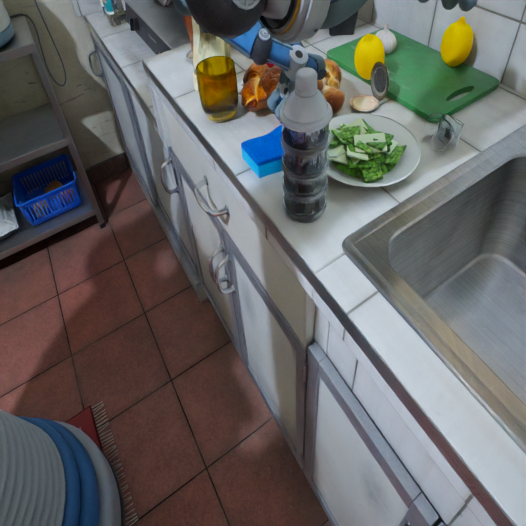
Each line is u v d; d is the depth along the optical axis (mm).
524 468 358
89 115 1896
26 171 1792
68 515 879
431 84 785
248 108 776
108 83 1801
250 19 336
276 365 931
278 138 668
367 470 647
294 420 962
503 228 724
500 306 687
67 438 1041
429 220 585
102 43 1483
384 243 539
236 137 730
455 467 378
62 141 1554
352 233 553
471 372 416
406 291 487
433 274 684
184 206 1226
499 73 788
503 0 734
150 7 1361
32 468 841
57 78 1740
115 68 1419
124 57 1361
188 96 843
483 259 755
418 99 752
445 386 411
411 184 616
